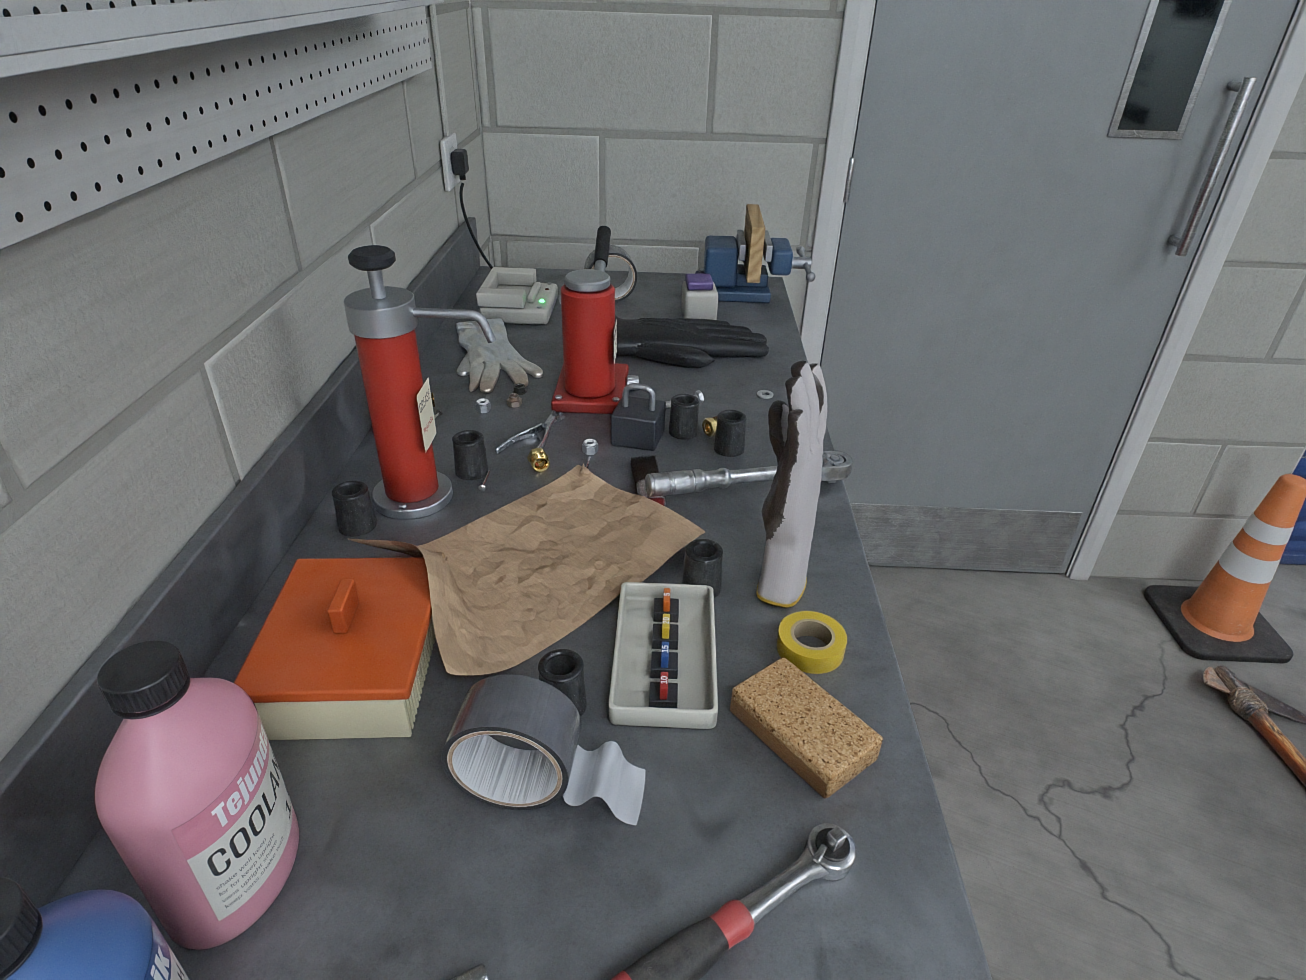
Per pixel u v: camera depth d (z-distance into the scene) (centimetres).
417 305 123.1
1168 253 175.1
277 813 52.1
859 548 86.9
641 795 60.4
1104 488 209.0
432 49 132.1
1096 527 214.7
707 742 64.8
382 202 112.3
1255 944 141.3
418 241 128.9
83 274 56.1
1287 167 164.4
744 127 164.1
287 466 83.1
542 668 64.4
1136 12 150.5
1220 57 154.0
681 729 65.9
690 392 117.3
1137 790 167.3
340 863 55.5
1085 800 165.0
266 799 50.4
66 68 50.7
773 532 74.1
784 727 62.6
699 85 160.1
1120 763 172.9
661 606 76.0
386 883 54.4
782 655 72.5
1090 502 212.0
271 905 52.9
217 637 71.3
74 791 54.5
